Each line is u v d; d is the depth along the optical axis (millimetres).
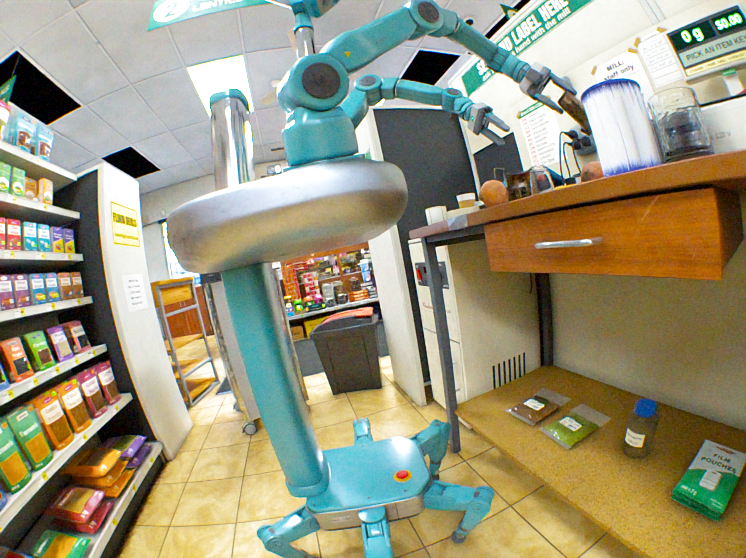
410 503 605
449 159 1491
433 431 904
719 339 428
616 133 272
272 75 2590
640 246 278
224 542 676
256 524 782
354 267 5838
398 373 1791
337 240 514
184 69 1949
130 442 949
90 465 650
